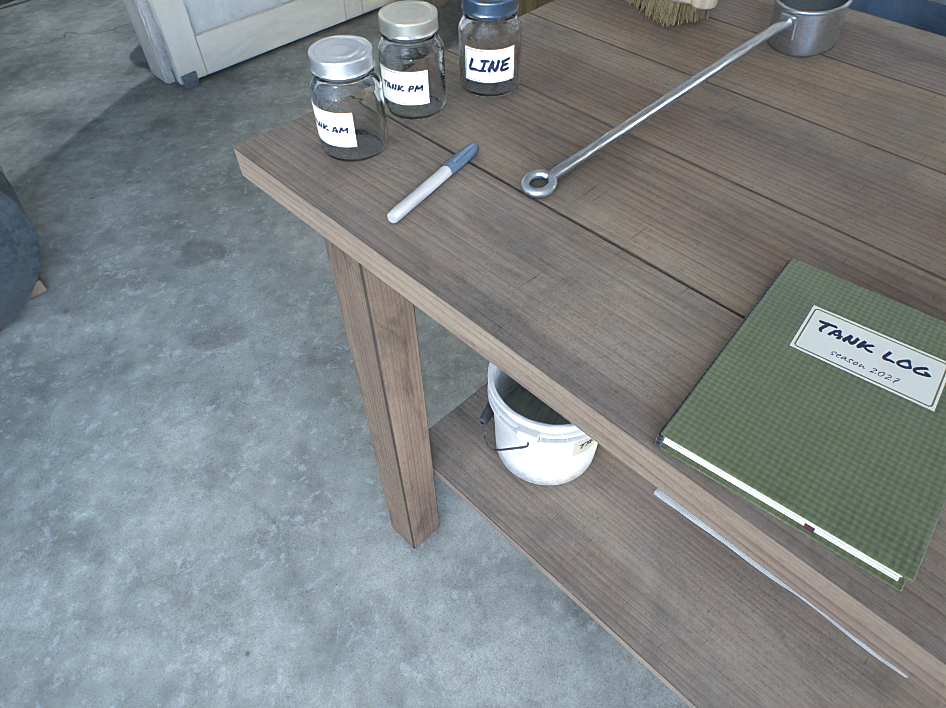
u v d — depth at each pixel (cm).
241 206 202.4
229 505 136.0
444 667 114.9
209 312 172.7
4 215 150.4
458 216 59.6
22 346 165.9
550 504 110.9
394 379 90.8
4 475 141.5
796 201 60.2
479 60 70.0
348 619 120.5
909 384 44.3
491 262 55.4
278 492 137.8
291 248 189.1
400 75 66.4
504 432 107.2
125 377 158.8
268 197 205.2
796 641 95.9
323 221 61.3
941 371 45.0
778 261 54.9
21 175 215.2
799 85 74.1
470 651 116.6
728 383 44.6
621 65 77.8
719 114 70.3
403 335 86.6
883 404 43.3
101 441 146.8
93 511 135.6
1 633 119.9
